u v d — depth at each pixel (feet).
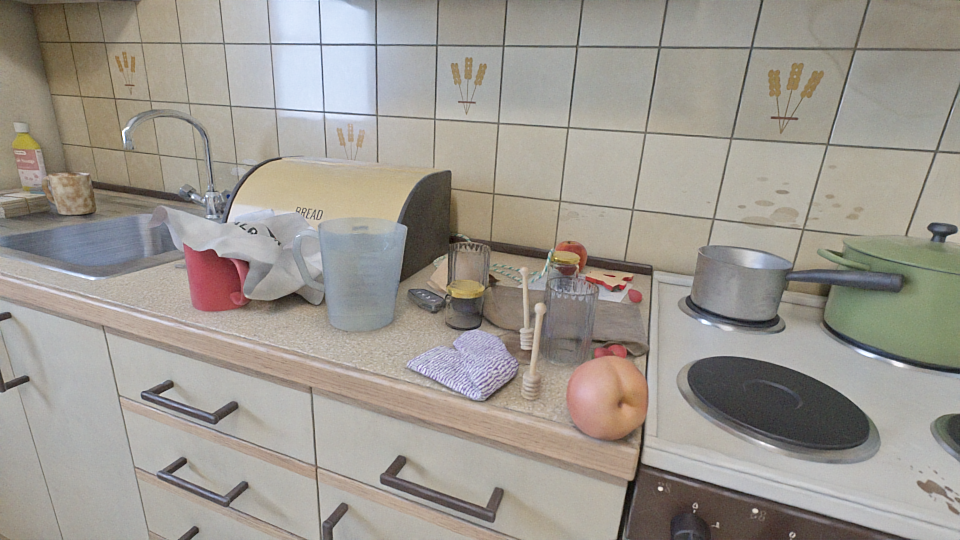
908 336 2.050
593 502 1.615
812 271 2.236
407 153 3.564
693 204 2.956
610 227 3.178
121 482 2.747
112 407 2.551
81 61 4.524
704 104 2.783
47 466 3.033
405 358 1.879
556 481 1.645
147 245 3.984
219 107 4.082
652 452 1.448
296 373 1.857
